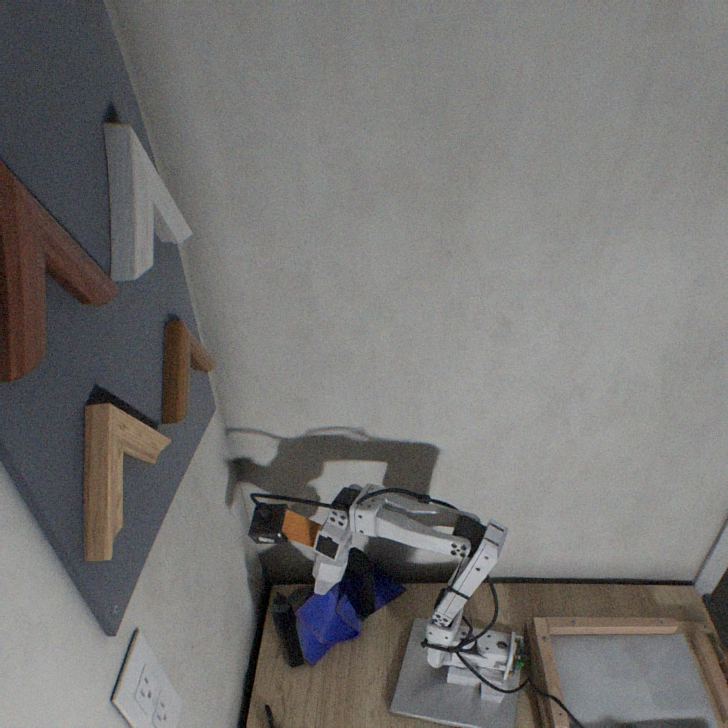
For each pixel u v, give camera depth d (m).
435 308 0.533
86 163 0.300
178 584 0.511
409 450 0.682
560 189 0.437
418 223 0.464
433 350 0.573
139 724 0.409
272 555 0.832
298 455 0.688
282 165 0.426
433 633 0.649
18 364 0.226
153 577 0.453
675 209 0.445
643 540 0.795
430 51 0.373
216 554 0.627
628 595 0.832
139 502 0.401
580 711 0.679
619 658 0.731
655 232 0.460
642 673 0.714
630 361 0.569
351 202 0.450
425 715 0.690
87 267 0.273
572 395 0.610
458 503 0.750
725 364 0.562
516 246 0.478
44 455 0.275
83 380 0.309
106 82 0.327
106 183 0.321
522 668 0.746
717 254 0.473
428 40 0.369
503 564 0.845
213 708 0.613
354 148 0.416
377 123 0.403
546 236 0.469
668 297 0.507
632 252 0.475
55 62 0.281
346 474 0.713
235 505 0.701
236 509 0.707
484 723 0.681
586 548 0.813
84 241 0.298
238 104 0.395
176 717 0.487
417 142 0.412
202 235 0.470
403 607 0.821
